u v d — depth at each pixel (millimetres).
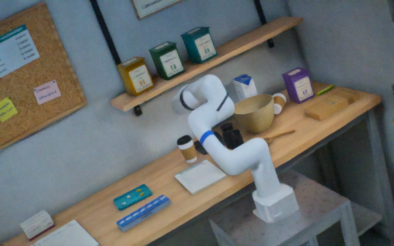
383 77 2253
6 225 2261
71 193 2362
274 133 2306
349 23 2285
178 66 2293
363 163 2695
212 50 2347
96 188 2407
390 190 2451
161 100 2457
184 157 2331
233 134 2173
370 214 2657
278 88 2707
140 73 2230
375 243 2780
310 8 2483
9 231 2272
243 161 1832
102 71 2316
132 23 2330
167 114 2483
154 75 2420
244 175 2073
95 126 2351
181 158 2412
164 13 2381
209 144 1865
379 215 2620
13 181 2241
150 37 2377
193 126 1910
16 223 2279
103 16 2270
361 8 2167
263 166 1875
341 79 2537
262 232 1879
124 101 2243
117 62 2322
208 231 2698
